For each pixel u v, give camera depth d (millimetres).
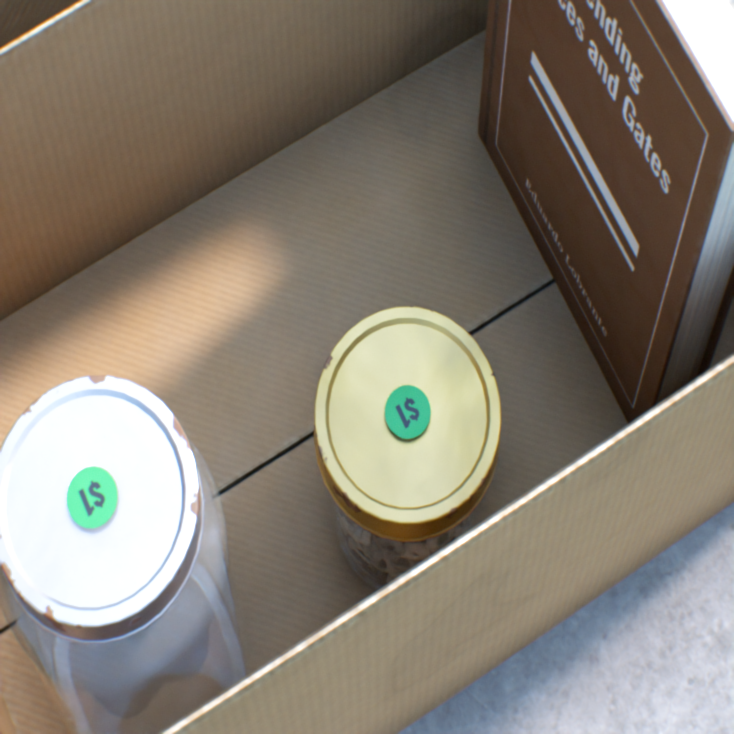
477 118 869
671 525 768
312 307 836
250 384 823
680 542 801
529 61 759
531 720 774
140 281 841
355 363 719
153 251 846
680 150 643
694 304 716
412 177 858
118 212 826
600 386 821
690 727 772
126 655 779
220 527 799
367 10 817
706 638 785
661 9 613
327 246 846
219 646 780
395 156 862
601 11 664
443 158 862
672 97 632
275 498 804
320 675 639
